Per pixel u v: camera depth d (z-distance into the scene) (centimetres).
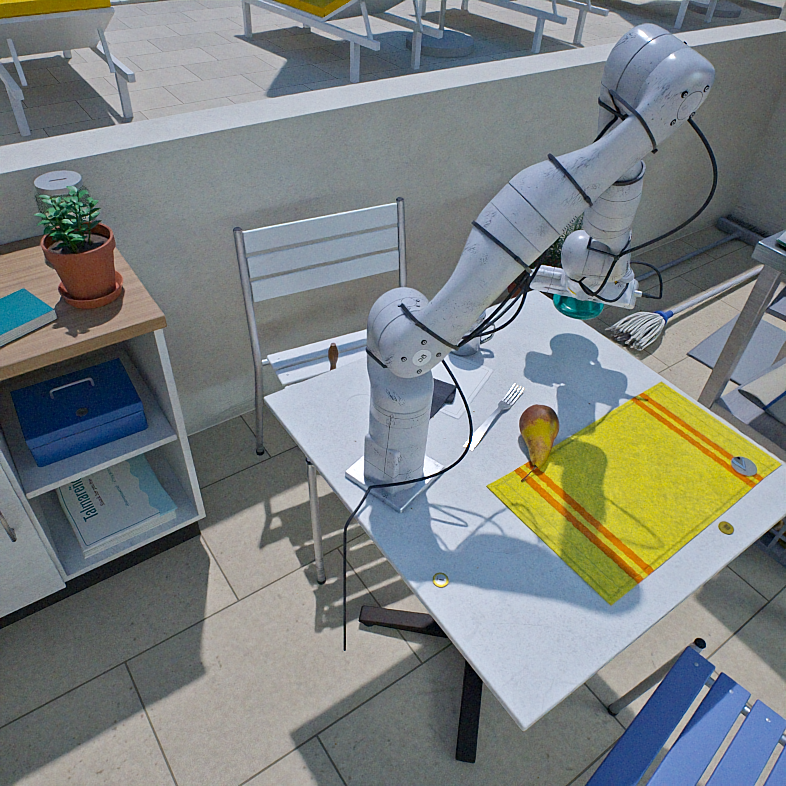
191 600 168.7
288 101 175.3
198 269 177.4
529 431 111.0
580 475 109.5
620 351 135.7
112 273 127.3
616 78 73.3
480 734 148.0
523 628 88.8
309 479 152.2
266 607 168.5
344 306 218.4
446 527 100.5
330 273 170.9
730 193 333.1
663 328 269.9
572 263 100.4
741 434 119.2
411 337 81.9
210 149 159.5
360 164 188.4
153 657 157.0
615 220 90.2
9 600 147.8
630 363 132.9
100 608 165.6
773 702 156.4
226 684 153.3
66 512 166.6
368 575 177.1
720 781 102.5
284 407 118.1
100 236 127.3
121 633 161.0
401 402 91.0
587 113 232.7
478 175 219.0
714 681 115.8
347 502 103.1
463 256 79.7
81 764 138.6
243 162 166.7
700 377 247.4
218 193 167.7
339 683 155.0
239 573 175.4
